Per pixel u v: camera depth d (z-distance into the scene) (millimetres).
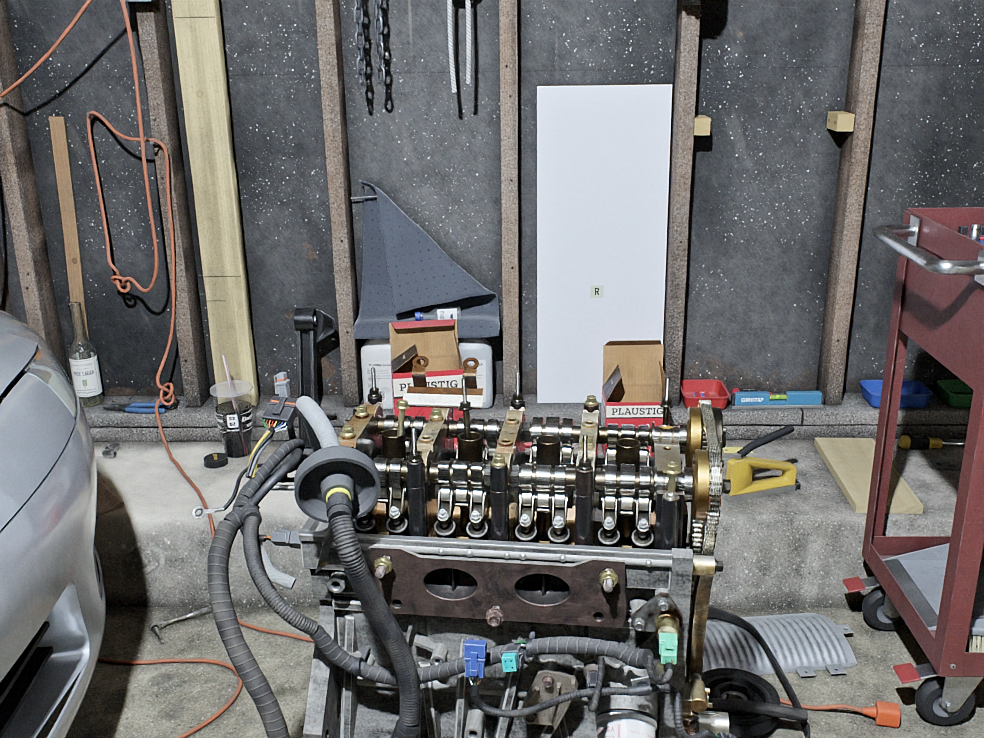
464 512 1225
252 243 2489
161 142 2299
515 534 1143
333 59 2250
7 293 2539
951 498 2177
